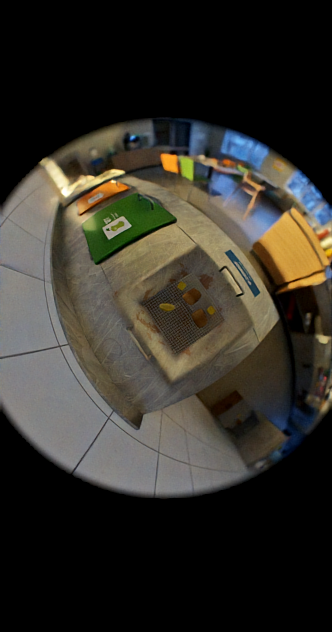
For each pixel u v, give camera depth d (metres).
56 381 0.103
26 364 0.064
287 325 0.953
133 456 0.078
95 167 0.988
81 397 0.128
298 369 0.760
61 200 0.327
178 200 0.287
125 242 0.258
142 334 0.239
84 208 0.296
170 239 0.265
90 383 0.175
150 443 0.141
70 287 0.261
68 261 0.273
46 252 0.202
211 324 0.311
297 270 0.610
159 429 0.215
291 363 0.979
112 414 0.155
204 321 0.280
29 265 0.126
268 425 0.441
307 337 0.598
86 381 0.169
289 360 0.992
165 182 1.454
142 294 0.280
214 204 1.324
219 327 0.281
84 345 0.222
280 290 0.929
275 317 0.233
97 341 0.242
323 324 0.339
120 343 0.240
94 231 0.269
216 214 1.288
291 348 0.967
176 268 0.270
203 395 1.027
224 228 1.251
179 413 0.401
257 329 0.233
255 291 0.243
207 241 0.262
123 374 0.232
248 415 0.740
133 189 0.309
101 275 0.260
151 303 0.298
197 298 0.287
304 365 0.626
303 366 0.635
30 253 0.128
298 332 0.780
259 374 1.015
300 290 0.703
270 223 1.286
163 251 0.261
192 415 0.493
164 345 0.272
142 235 0.269
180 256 0.256
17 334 0.068
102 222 0.272
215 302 0.292
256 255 1.130
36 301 0.137
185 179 1.472
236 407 0.741
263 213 1.324
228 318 0.278
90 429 0.084
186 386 0.225
